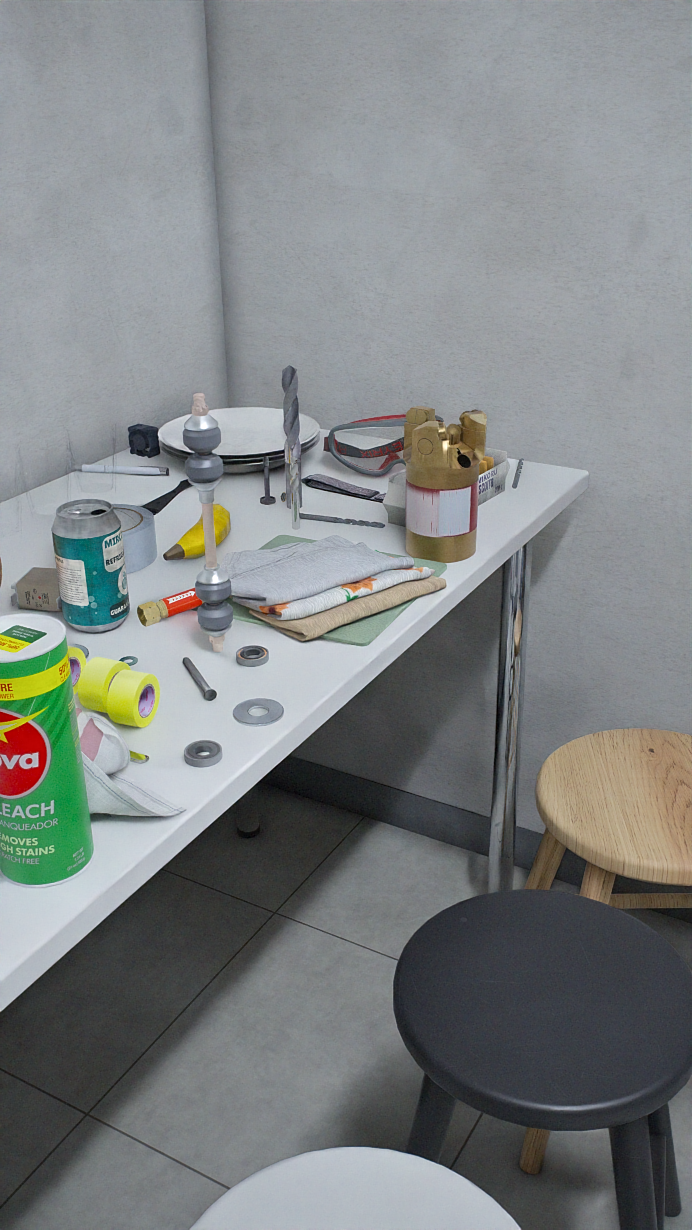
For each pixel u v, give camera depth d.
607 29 1.422
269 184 1.732
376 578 1.204
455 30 1.512
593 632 1.748
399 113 1.591
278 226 1.751
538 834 1.944
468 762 1.962
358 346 1.761
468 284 1.636
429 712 1.963
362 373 1.776
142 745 0.973
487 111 1.531
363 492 1.494
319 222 1.715
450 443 1.263
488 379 1.676
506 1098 1.004
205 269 1.800
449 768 1.988
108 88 1.545
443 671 1.915
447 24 1.514
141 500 1.498
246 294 1.826
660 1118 1.294
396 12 1.541
